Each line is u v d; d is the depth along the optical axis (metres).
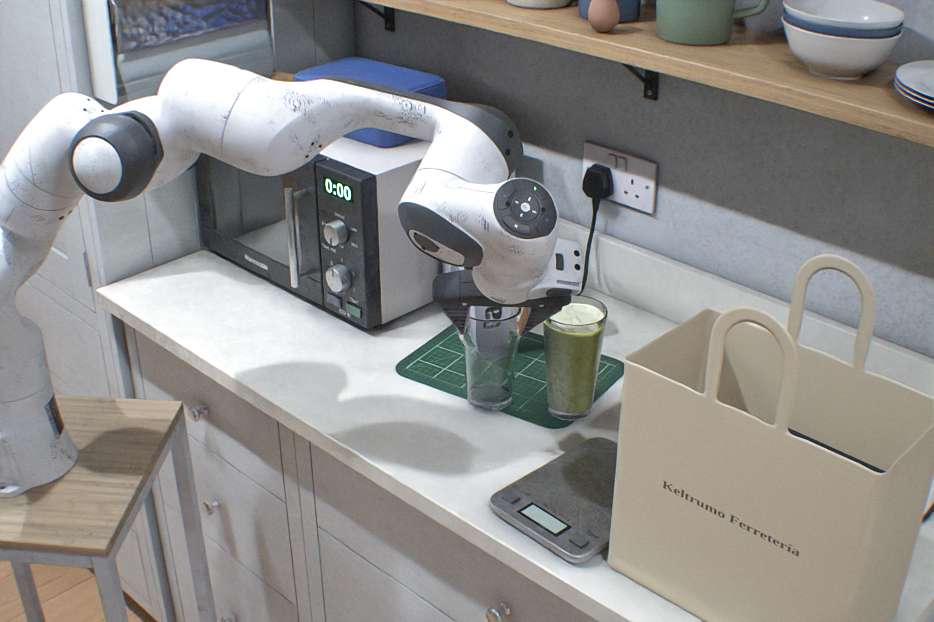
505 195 1.213
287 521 1.854
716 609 1.235
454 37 2.018
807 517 1.099
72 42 1.778
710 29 1.480
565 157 1.934
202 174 2.010
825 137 1.569
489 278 1.317
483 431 1.590
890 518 1.093
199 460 2.012
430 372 1.723
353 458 1.554
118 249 1.982
